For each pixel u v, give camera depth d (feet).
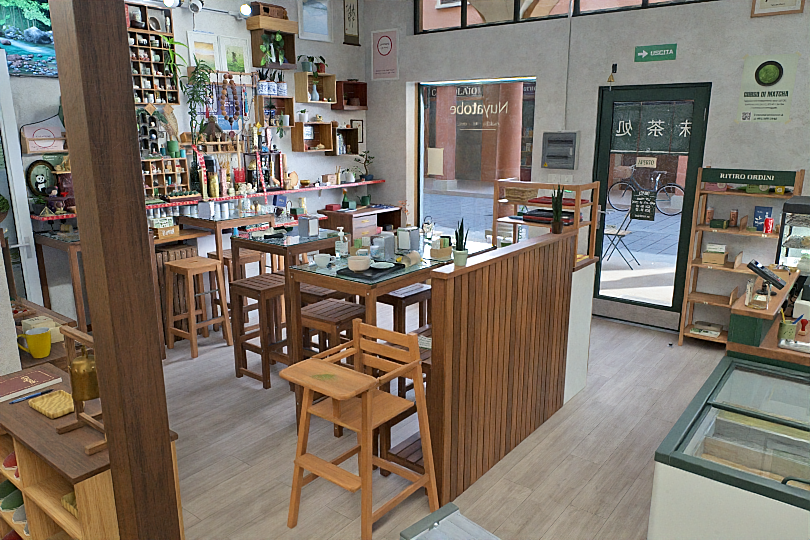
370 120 23.375
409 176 22.955
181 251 16.814
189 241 17.542
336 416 8.495
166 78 16.872
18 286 14.684
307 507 9.702
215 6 17.733
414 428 12.226
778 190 14.865
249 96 19.131
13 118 13.646
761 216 15.410
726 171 15.255
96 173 4.588
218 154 18.552
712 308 16.980
